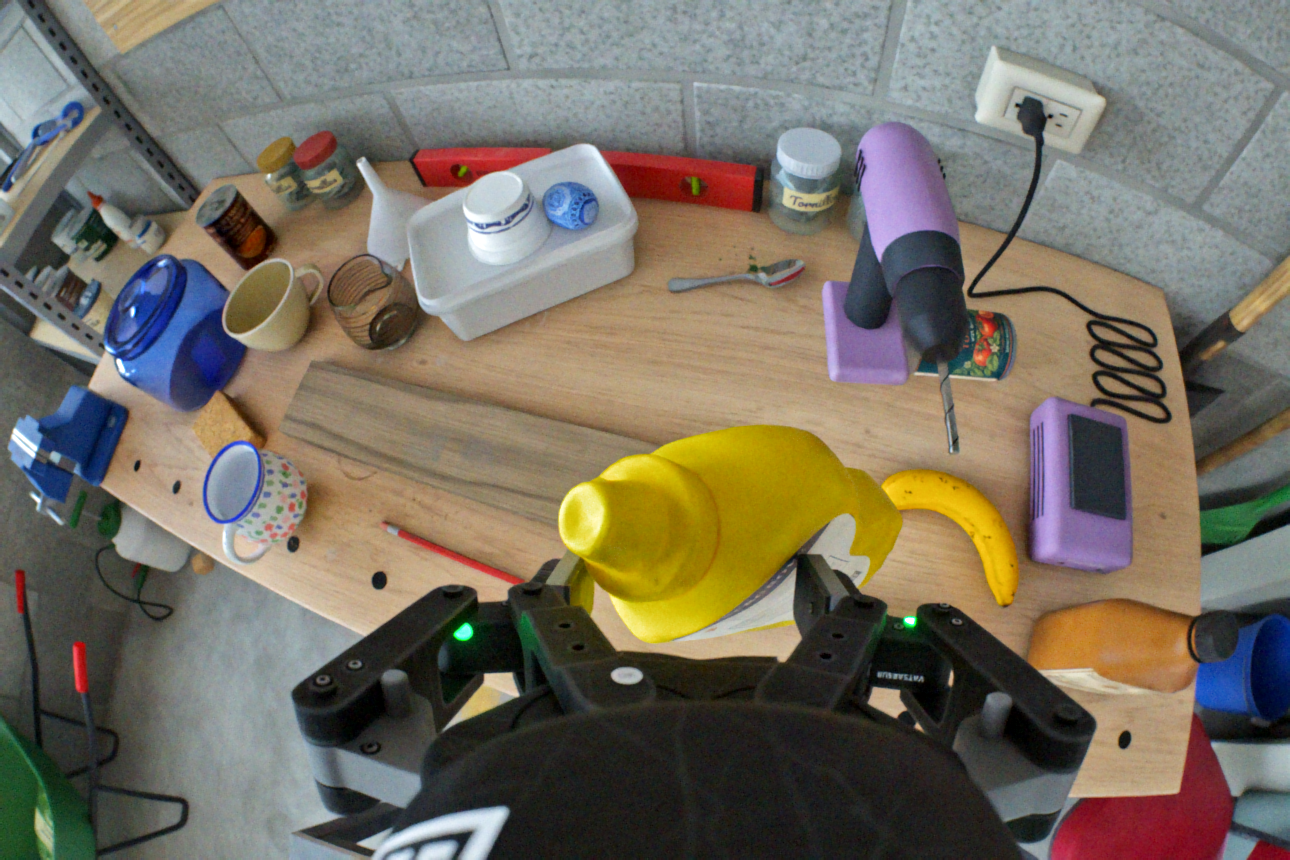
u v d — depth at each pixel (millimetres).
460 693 114
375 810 618
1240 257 399
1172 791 306
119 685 1313
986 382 485
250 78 572
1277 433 527
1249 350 504
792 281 549
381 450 506
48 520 1078
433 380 550
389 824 623
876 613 117
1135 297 503
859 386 498
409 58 536
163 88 581
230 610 1389
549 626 100
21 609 911
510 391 535
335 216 680
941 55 392
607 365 534
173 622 1389
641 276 570
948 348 272
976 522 407
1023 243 544
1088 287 514
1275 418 525
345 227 666
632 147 620
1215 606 1020
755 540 150
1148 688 273
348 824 540
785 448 166
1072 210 483
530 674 105
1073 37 312
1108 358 479
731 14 424
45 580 1063
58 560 1117
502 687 431
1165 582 385
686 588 146
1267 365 504
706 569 146
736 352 524
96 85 533
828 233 569
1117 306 501
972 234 554
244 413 563
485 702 1240
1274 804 484
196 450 560
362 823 563
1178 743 323
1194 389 548
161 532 1348
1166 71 285
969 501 411
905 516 449
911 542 440
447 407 515
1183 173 364
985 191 516
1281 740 660
